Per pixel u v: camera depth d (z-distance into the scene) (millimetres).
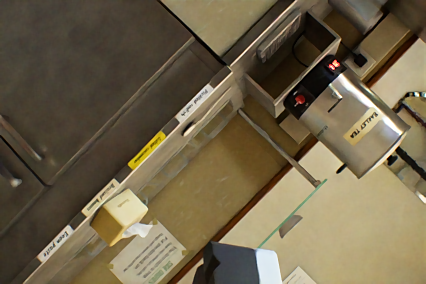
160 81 1784
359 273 4261
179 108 1770
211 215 2273
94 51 1764
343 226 4309
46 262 1728
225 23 1767
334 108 1915
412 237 4249
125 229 1749
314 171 4372
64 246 1751
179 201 2291
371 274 4252
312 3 1927
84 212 1710
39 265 1708
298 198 4364
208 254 130
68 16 1785
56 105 1759
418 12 2049
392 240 4262
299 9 1834
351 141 1913
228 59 1734
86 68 1761
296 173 4384
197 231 2272
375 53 2249
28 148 1691
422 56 4377
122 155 1772
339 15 2303
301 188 4369
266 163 2272
